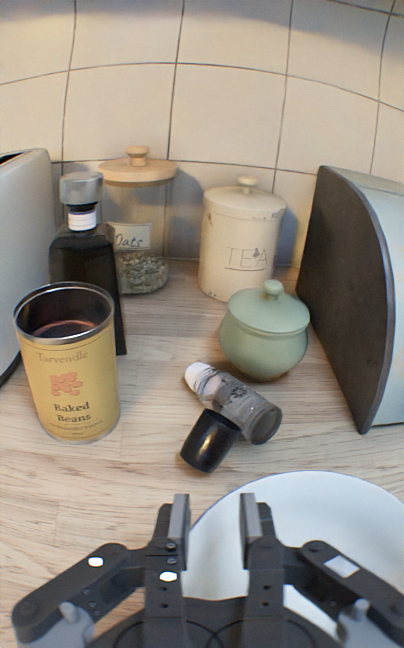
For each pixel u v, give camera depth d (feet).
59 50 1.241
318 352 1.404
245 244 1.476
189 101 1.493
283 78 1.430
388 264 0.979
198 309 1.576
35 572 0.627
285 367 1.161
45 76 1.316
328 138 1.609
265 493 0.715
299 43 1.303
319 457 1.005
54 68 1.299
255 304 1.163
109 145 1.584
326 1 1.161
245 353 1.146
